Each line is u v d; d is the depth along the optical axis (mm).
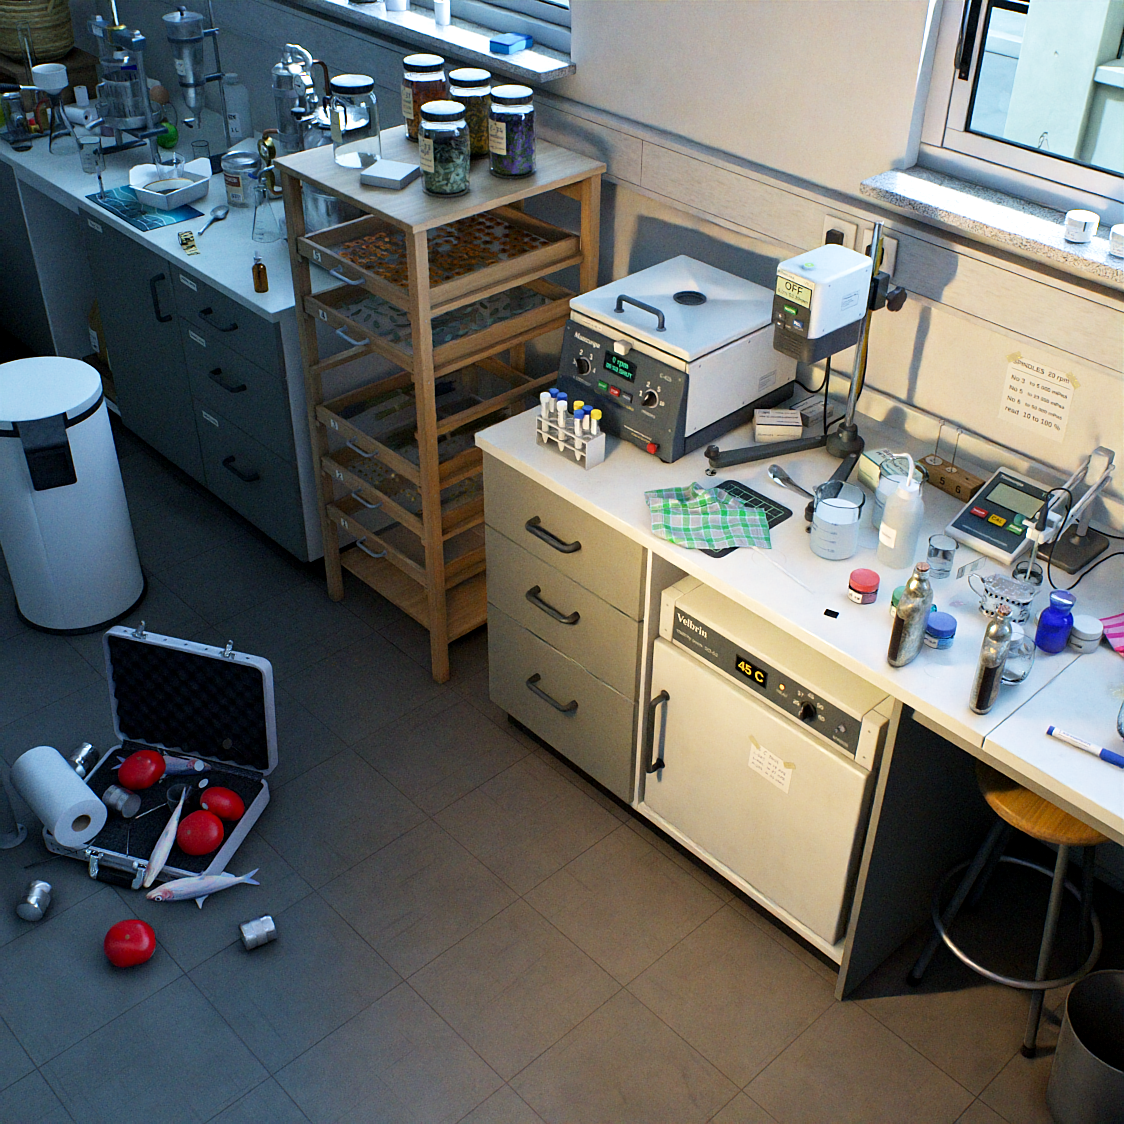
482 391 4107
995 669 2186
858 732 2500
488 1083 2680
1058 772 2148
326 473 3659
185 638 3779
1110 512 2700
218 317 3677
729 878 2980
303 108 3437
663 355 2786
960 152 2730
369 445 3417
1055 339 2629
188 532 4197
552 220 3648
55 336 4726
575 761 3226
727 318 2862
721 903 3059
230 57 4519
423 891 3069
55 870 3096
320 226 3601
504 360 4062
